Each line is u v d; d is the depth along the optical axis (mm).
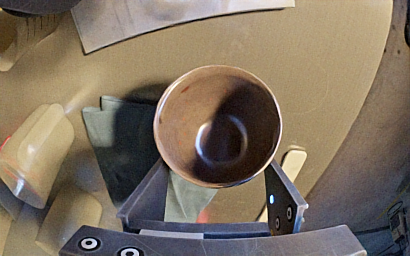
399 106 1097
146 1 163
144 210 98
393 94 1056
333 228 63
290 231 85
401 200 1864
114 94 244
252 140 179
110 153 272
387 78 1000
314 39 180
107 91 242
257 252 59
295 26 176
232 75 146
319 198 1807
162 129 144
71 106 260
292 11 167
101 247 59
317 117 235
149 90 237
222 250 61
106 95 245
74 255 53
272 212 120
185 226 81
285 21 174
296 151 265
